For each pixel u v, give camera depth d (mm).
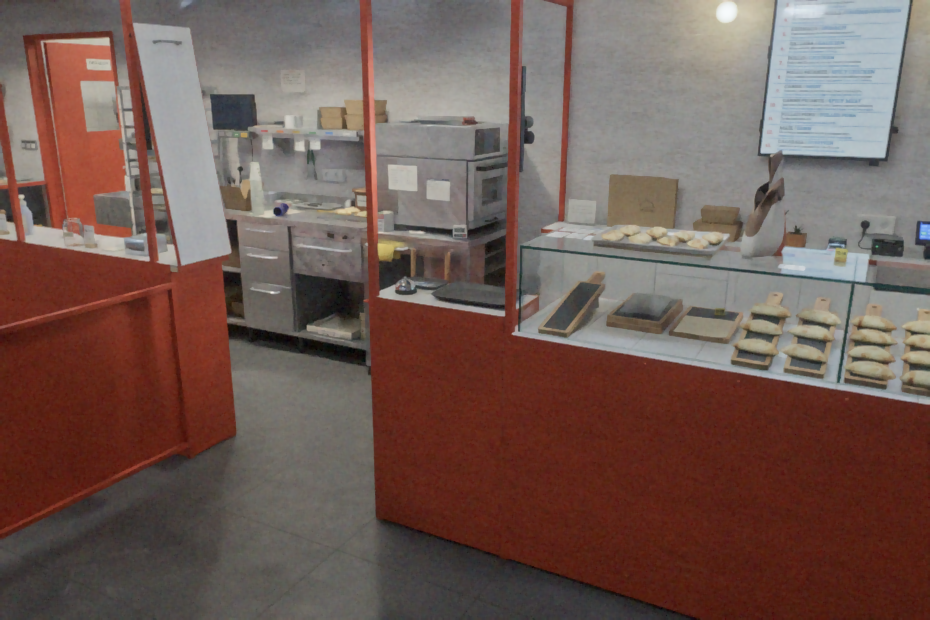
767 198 2303
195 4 5405
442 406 2762
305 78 5105
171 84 3202
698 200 4069
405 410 2850
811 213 3819
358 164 5071
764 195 2324
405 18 4637
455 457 2791
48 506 2931
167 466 3483
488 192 4541
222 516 3078
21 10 6319
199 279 3442
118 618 2485
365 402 4200
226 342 3647
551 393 2530
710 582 2422
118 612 2514
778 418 2190
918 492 2059
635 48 4031
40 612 2512
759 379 2189
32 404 2815
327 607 2541
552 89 4304
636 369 2363
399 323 2762
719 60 3848
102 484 3100
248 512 3108
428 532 2946
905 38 3378
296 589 2632
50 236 3889
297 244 4683
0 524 2775
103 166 7153
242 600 2574
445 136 4111
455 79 4577
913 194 3588
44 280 3750
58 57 6595
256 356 4914
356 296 5330
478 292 2830
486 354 2615
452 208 4201
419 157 4222
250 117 5159
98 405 3059
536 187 4498
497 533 2785
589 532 2593
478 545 2842
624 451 2453
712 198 4032
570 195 4409
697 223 3902
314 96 5106
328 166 5195
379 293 2809
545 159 4428
